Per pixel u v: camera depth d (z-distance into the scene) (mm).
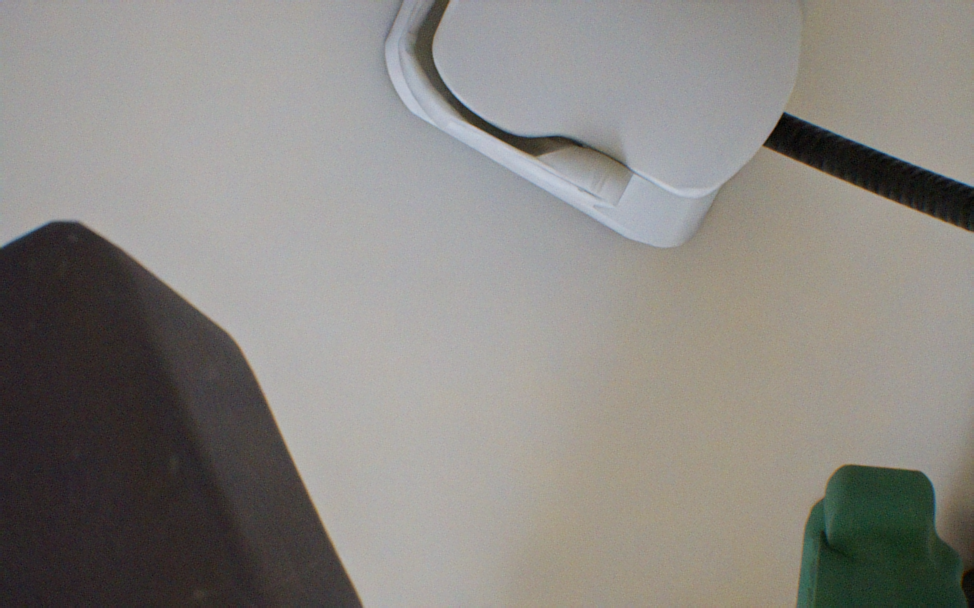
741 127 300
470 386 347
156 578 59
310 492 339
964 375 387
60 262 64
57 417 61
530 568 358
